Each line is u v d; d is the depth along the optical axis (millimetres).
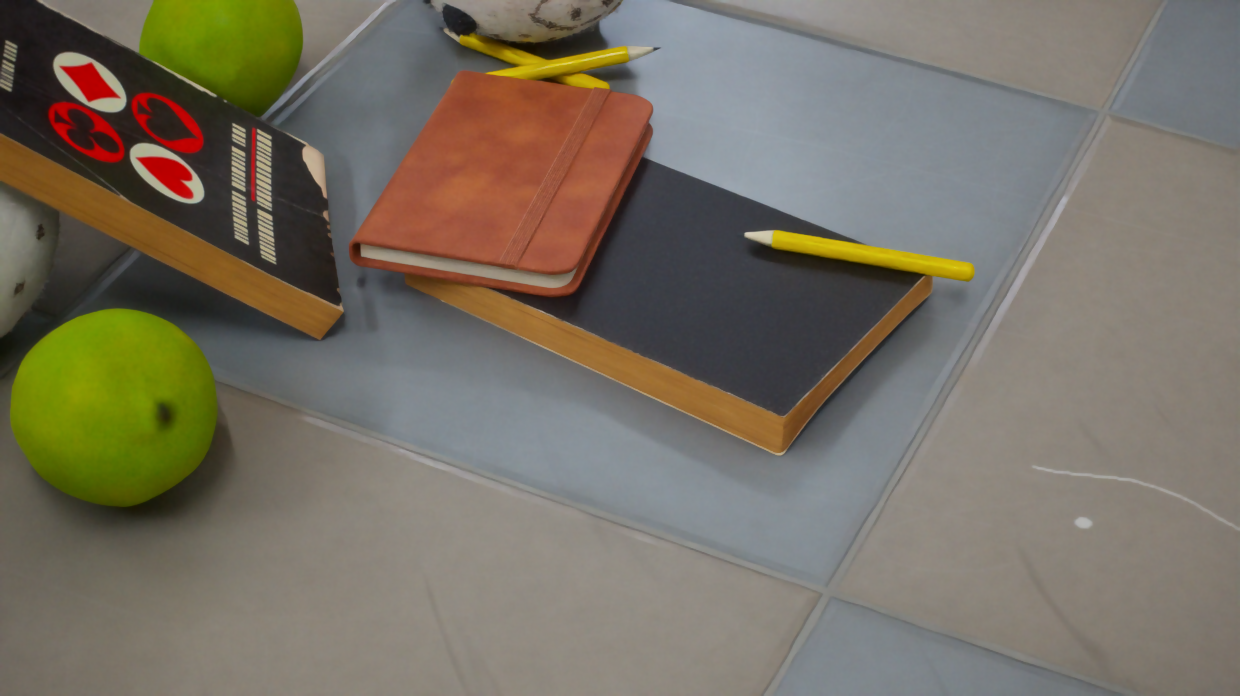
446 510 738
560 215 818
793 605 705
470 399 780
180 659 685
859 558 721
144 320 712
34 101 764
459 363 795
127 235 761
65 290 826
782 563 720
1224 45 964
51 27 806
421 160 846
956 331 810
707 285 805
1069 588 710
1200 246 851
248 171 830
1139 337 808
